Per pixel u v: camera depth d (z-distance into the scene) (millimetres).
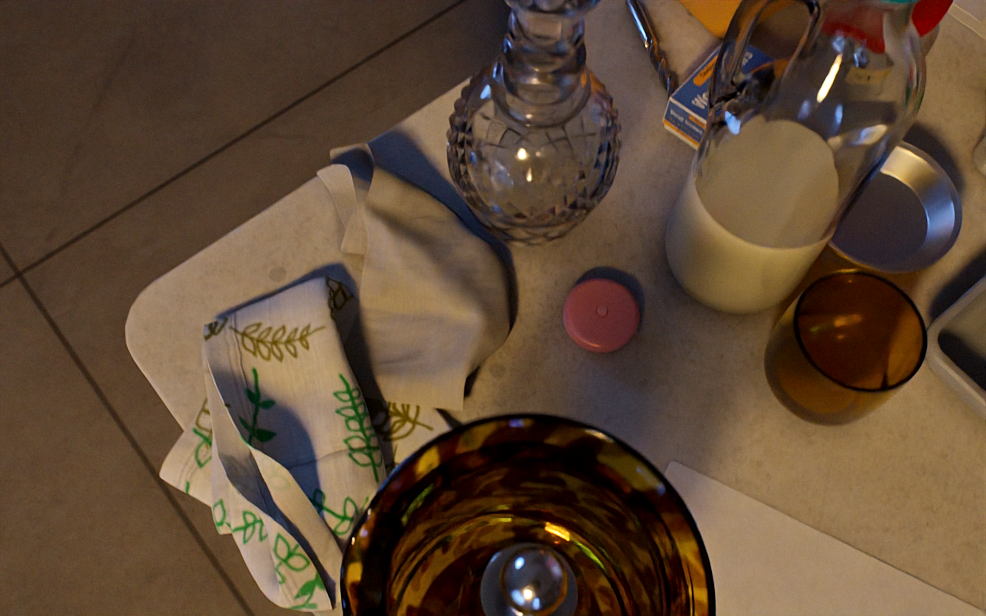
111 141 1566
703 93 678
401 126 703
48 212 1509
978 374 629
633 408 617
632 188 686
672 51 737
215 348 604
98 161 1549
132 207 1515
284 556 530
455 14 1691
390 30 1673
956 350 635
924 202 672
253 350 606
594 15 750
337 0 1698
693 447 607
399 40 1664
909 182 678
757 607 567
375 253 638
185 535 1306
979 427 617
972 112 720
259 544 562
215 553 1297
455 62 1648
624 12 752
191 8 1684
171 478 592
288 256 657
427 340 619
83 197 1521
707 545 581
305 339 603
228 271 651
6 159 1547
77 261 1474
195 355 626
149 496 1327
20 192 1522
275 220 668
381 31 1672
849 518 591
